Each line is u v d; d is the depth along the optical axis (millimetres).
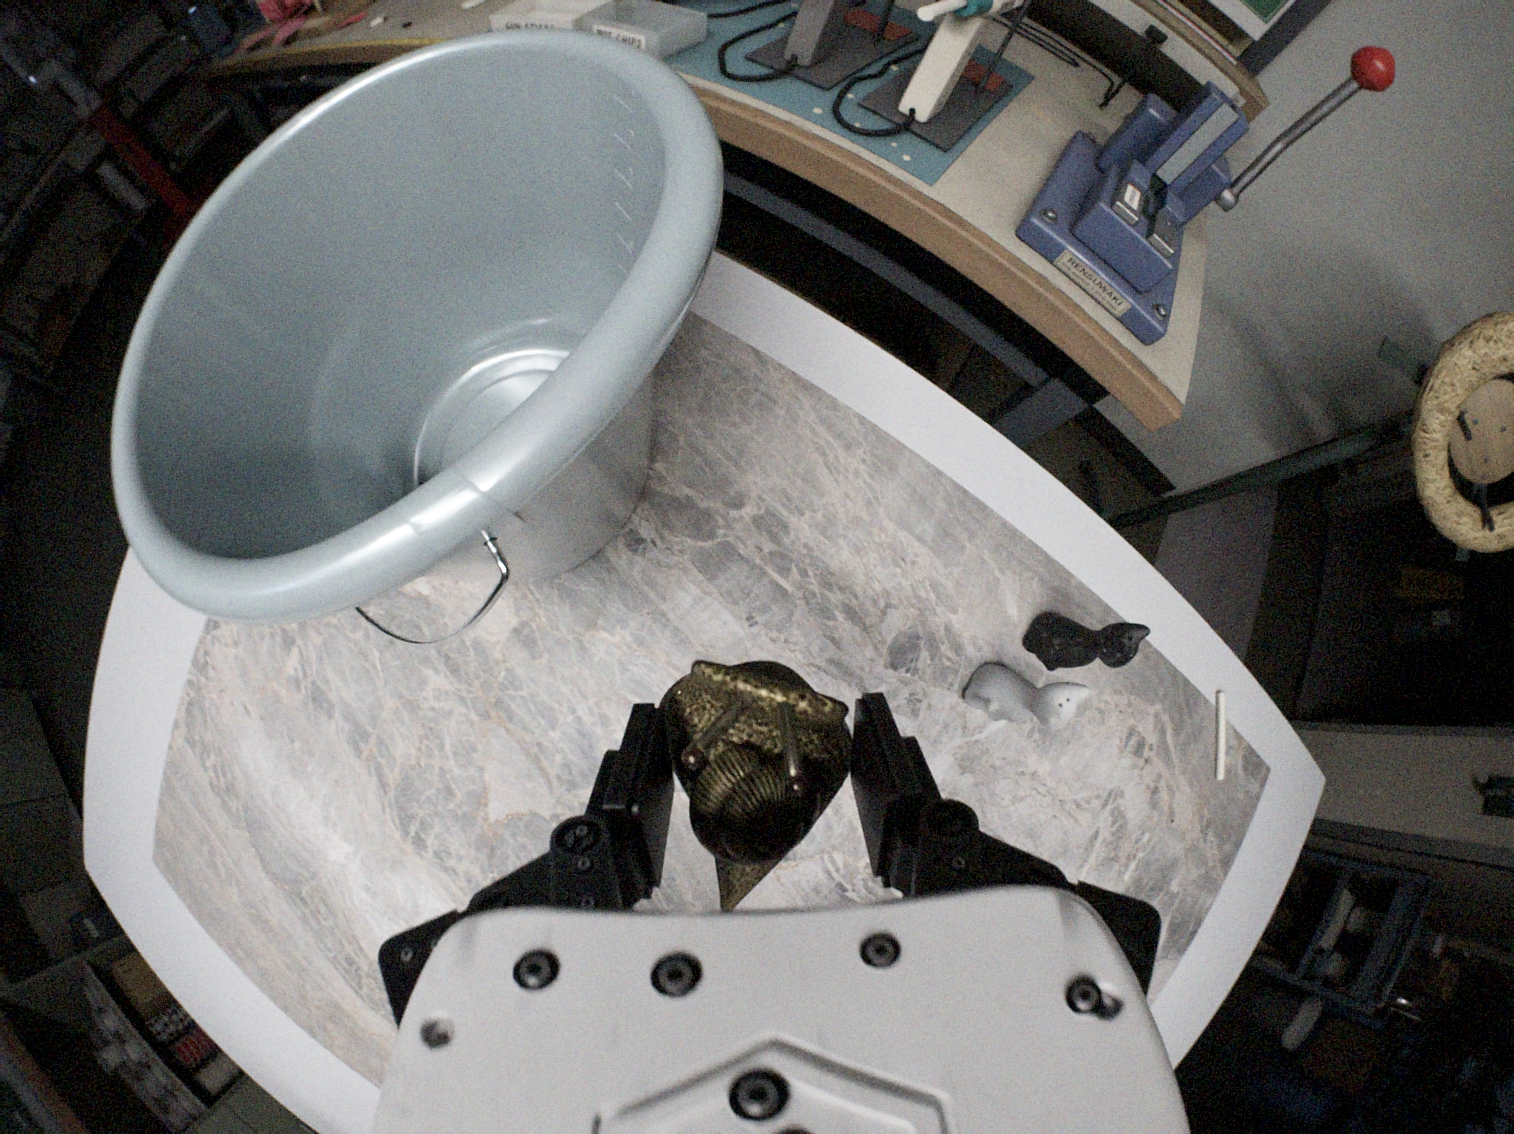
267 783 328
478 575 257
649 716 127
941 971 52
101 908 583
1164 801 421
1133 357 336
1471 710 1490
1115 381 357
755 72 328
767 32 339
